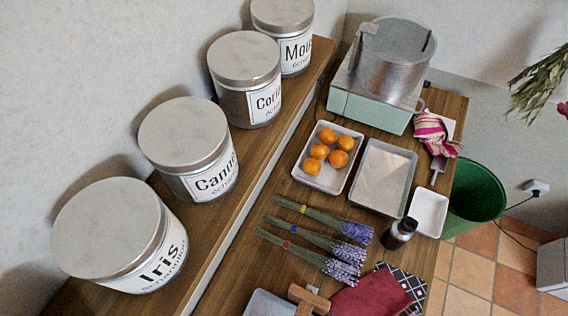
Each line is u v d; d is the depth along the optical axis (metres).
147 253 0.316
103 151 0.389
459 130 1.311
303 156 1.220
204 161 0.372
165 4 0.394
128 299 0.396
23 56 0.268
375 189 1.158
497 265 1.863
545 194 1.734
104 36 0.332
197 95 0.538
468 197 1.908
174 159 0.367
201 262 0.421
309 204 1.130
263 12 0.523
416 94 1.186
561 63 1.024
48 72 0.292
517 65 1.246
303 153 1.211
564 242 1.687
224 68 0.450
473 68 1.336
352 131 1.255
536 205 1.835
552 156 1.515
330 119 1.342
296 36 0.530
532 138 1.484
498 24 1.158
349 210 1.118
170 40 0.427
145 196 0.341
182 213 0.458
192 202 0.458
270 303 0.951
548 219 1.885
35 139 0.304
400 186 1.165
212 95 0.585
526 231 1.975
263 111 0.509
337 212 1.114
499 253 1.901
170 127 0.393
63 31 0.291
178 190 0.428
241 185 0.483
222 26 0.530
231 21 0.551
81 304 0.393
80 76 0.323
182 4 0.422
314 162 1.139
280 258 1.030
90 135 0.362
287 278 0.994
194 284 0.411
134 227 0.323
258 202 1.134
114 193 0.343
